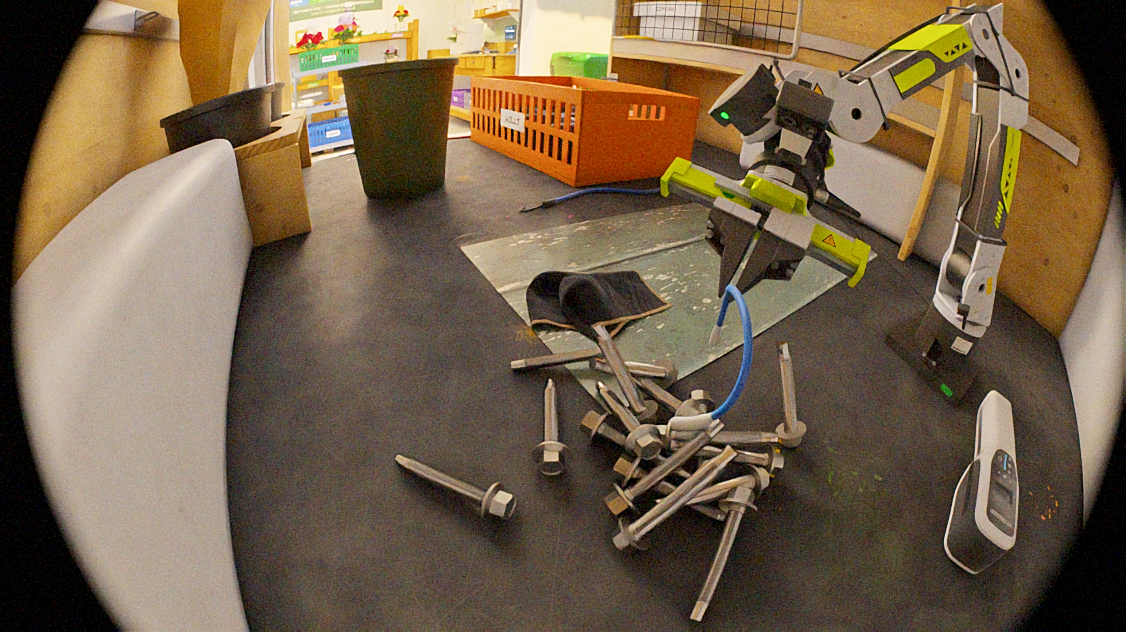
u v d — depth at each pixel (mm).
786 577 201
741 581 203
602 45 2838
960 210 317
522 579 205
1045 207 458
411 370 348
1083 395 253
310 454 256
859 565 197
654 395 322
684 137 906
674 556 222
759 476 247
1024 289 567
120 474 79
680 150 921
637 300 461
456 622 176
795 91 240
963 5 364
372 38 4536
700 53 961
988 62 193
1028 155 467
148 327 146
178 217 215
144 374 130
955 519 189
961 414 313
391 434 287
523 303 447
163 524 97
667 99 814
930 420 311
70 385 61
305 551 191
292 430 271
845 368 385
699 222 693
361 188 758
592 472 277
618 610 191
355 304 423
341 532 210
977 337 320
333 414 293
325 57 2546
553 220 649
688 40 959
